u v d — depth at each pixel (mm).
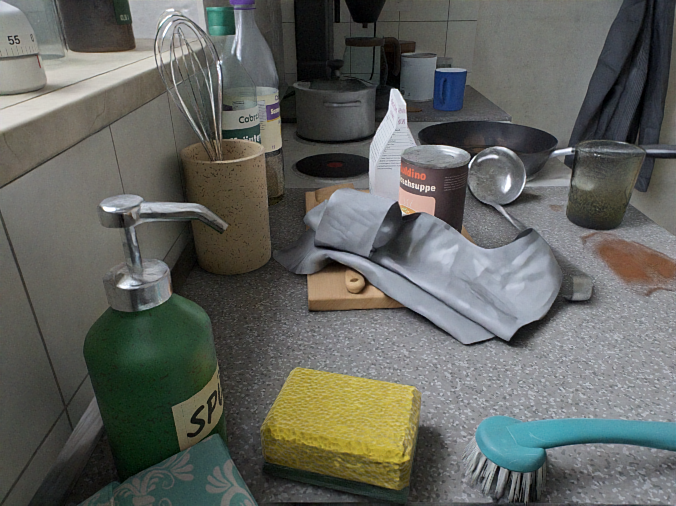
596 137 1685
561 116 1729
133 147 448
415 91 1430
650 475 335
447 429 370
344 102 1043
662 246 627
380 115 1290
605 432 319
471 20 1589
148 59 488
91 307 372
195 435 307
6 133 246
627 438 321
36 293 306
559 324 484
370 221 493
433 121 1275
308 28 1257
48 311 318
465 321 467
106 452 355
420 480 332
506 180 767
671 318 492
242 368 431
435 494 323
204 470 296
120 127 422
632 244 631
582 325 482
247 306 515
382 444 305
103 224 261
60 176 332
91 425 361
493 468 309
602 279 558
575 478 333
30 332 300
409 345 457
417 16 1584
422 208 536
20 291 291
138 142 459
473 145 1025
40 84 339
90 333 290
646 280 554
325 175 884
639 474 336
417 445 357
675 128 1747
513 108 1718
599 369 427
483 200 760
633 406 390
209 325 307
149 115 486
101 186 388
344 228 506
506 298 494
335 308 505
